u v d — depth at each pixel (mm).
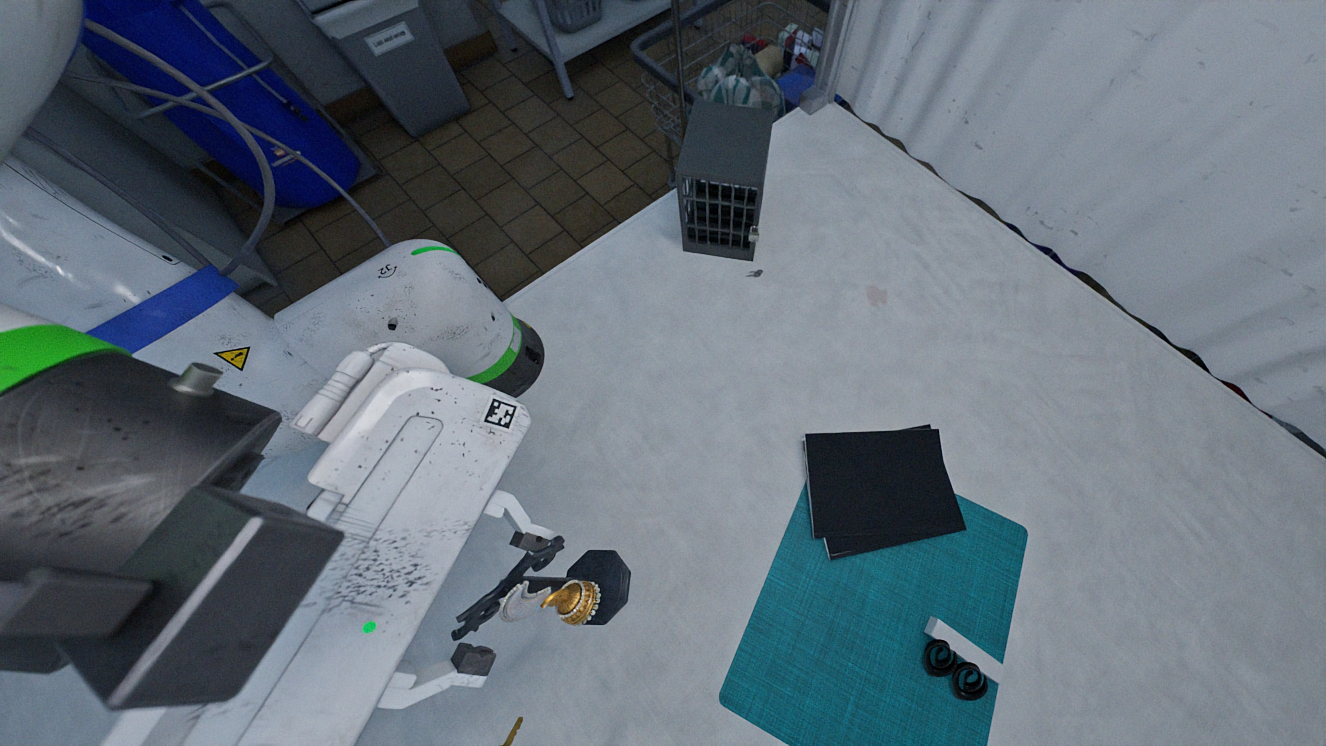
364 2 1585
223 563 102
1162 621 597
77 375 140
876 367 724
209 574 101
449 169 1986
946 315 769
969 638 577
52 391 133
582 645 556
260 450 205
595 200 1956
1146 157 642
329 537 120
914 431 647
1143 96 601
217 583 101
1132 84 598
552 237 1869
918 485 625
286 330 431
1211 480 676
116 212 1272
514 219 1896
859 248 816
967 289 792
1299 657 588
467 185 1956
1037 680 564
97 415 137
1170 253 695
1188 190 629
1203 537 642
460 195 1932
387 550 198
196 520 113
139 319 361
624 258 784
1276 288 623
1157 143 621
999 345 751
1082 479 667
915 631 577
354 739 182
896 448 639
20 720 503
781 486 643
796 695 544
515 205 1925
